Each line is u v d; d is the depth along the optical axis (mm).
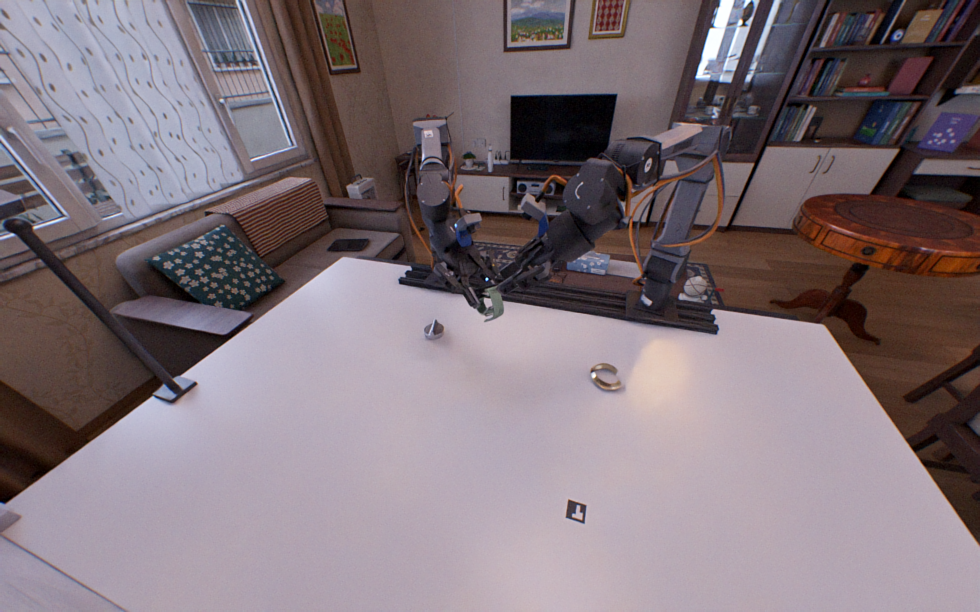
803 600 439
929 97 2395
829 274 2620
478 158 3832
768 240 3104
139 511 559
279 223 2177
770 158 2835
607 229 495
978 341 1995
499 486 569
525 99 3122
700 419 656
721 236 3204
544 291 993
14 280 1407
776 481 558
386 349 848
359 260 1230
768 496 541
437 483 577
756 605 437
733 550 485
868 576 456
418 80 3511
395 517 537
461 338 870
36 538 532
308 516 543
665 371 756
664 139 516
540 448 621
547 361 794
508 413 683
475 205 3670
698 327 847
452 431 656
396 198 4136
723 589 451
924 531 495
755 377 733
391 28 3296
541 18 2940
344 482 584
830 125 2841
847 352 1964
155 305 1551
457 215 3874
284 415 700
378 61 3435
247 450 640
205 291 1619
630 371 760
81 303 1610
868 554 475
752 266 2755
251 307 1808
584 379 747
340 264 1211
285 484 585
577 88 3182
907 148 2584
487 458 609
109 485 596
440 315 951
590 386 730
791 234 3172
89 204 1608
